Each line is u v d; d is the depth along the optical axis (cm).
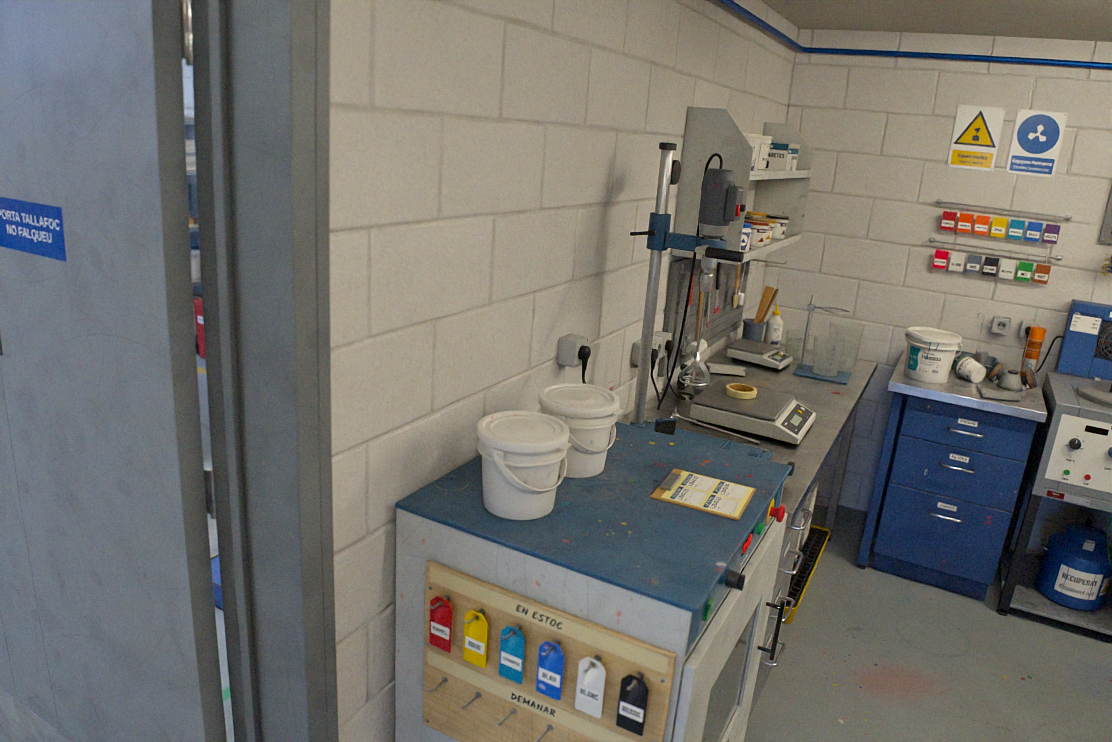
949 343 315.8
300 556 134.2
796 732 246.5
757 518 158.9
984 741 246.2
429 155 144.9
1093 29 289.0
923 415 320.5
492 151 162.9
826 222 383.3
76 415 149.1
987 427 309.5
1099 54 313.8
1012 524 355.2
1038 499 302.7
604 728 140.4
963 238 355.3
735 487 171.0
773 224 309.5
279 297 122.3
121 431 142.4
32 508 167.1
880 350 384.4
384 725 170.4
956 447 317.2
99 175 128.8
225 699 241.2
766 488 173.0
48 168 135.8
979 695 268.4
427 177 145.7
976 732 250.1
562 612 139.6
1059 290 340.9
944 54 337.8
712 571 137.7
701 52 259.4
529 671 146.0
